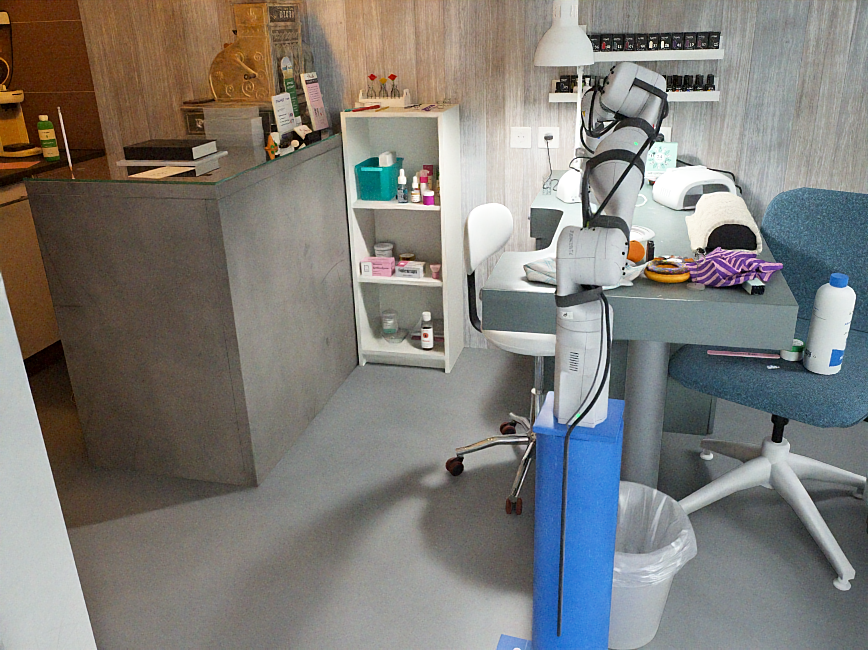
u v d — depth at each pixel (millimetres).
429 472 2496
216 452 2435
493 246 2323
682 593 1941
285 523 2266
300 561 2104
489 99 3006
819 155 2782
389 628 1862
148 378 2393
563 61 2223
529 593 1959
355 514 2296
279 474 2514
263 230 2366
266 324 2428
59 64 3426
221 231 2130
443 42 2970
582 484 1293
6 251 3042
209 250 2163
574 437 1268
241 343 2277
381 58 3053
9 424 1419
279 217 2468
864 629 1810
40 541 1515
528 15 2856
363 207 3015
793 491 2069
